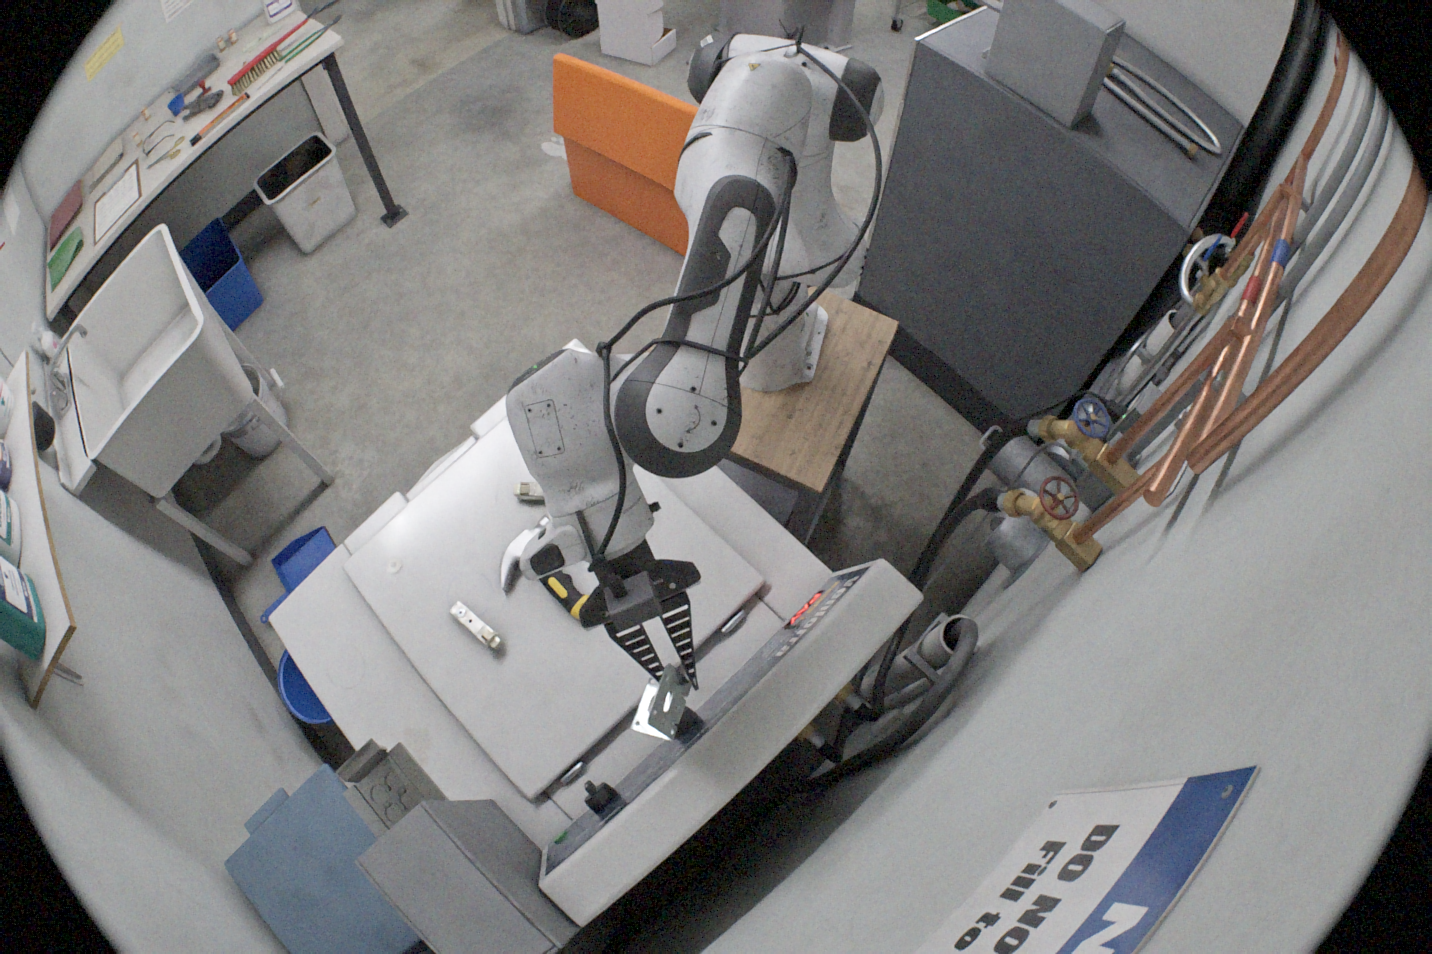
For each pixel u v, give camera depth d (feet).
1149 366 3.670
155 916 1.736
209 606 5.546
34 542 2.122
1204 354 2.016
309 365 7.386
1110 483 2.818
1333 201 1.802
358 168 8.608
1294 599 0.857
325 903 2.654
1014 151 4.405
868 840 2.257
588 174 7.693
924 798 2.135
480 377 7.297
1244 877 0.492
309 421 7.116
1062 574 3.101
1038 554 4.298
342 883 2.710
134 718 2.995
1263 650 0.863
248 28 5.935
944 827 1.704
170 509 5.059
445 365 7.355
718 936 2.690
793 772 5.886
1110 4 4.567
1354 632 0.601
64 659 2.510
